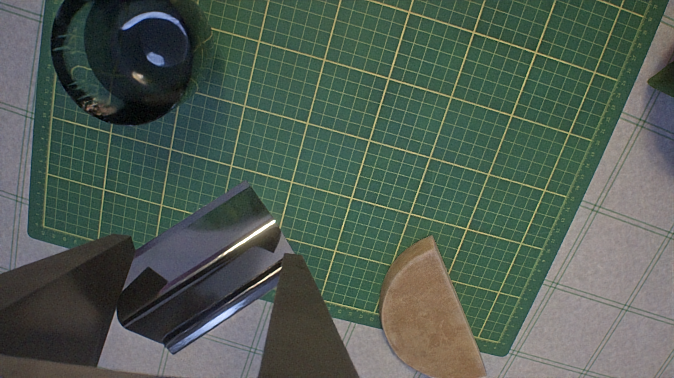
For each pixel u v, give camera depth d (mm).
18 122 401
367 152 404
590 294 451
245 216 178
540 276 441
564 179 410
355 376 93
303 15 369
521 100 388
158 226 428
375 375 484
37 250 442
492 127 396
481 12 366
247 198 189
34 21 373
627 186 415
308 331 111
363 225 426
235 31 373
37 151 406
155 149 405
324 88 387
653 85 376
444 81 384
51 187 417
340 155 405
